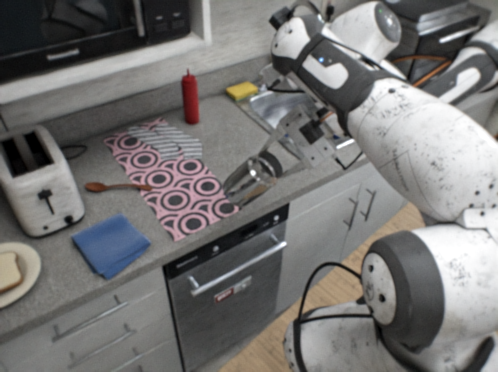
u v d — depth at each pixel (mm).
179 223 1208
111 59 965
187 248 1169
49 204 1097
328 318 605
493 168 393
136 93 1511
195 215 1231
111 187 1306
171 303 1361
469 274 376
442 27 1617
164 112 1604
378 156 486
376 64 641
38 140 1169
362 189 1665
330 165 1410
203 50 1566
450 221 424
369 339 552
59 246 1138
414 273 374
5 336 967
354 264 1227
